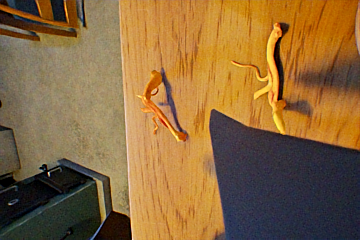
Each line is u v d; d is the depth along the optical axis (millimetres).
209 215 149
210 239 154
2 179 2718
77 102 1662
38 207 1308
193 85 133
